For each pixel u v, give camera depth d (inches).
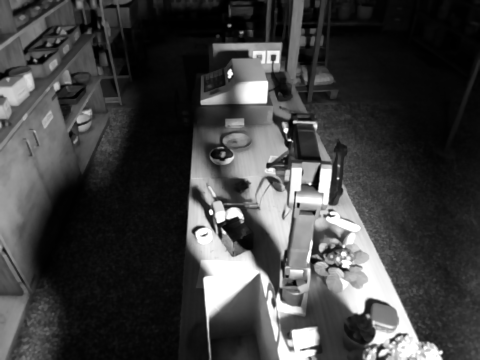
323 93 172.64
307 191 31.09
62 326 76.24
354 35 250.47
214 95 71.05
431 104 164.06
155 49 224.11
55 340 73.45
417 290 83.99
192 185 57.54
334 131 143.71
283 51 223.02
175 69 197.21
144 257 91.55
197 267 44.45
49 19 123.60
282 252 46.43
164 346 72.99
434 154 130.61
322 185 30.54
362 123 148.75
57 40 110.81
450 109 160.40
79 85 125.16
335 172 50.79
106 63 165.19
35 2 114.51
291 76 99.17
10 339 69.03
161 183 116.06
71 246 94.44
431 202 109.39
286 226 50.21
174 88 176.82
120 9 169.45
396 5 250.58
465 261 90.57
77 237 97.02
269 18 130.52
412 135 141.49
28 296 77.97
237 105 71.80
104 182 116.61
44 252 85.43
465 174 120.97
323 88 165.79
